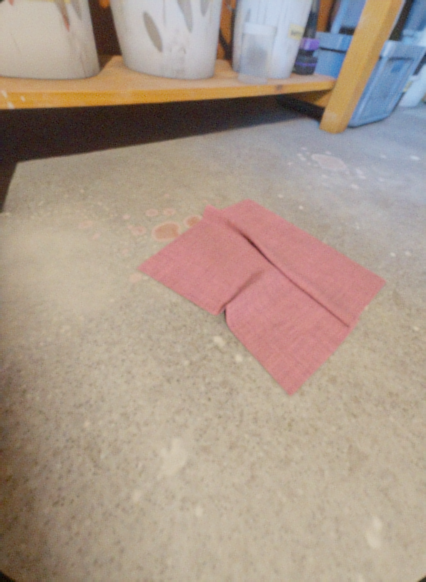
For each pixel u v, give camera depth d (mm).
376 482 184
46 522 155
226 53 953
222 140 678
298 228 405
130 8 467
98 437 186
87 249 326
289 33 612
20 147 518
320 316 283
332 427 206
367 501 176
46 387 206
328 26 1188
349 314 281
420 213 486
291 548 157
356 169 618
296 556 155
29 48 372
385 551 160
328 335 266
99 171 482
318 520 167
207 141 661
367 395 227
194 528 158
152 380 218
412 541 165
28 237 331
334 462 189
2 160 471
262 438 195
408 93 1220
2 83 360
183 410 204
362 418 213
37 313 253
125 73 516
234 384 222
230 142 673
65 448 180
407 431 210
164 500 166
